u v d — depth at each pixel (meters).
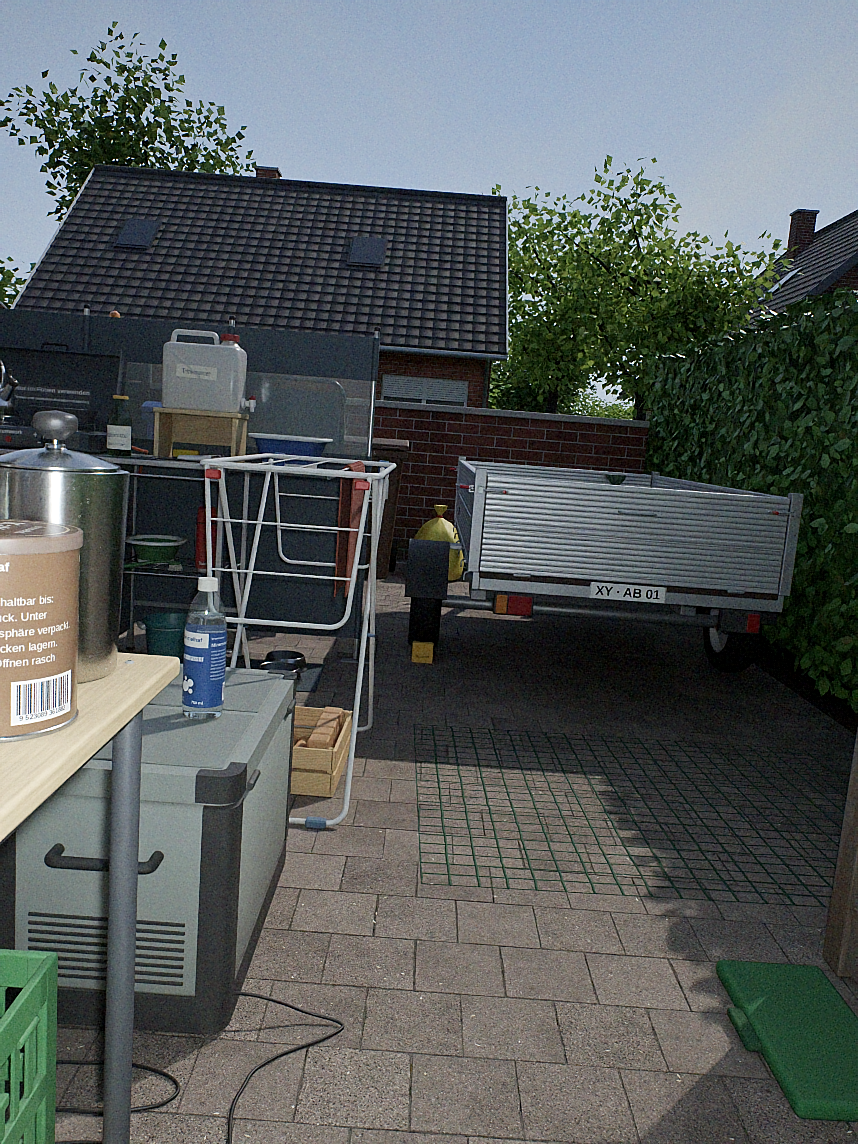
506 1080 1.383
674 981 1.678
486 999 1.580
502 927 1.818
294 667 3.478
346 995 1.561
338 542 2.367
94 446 3.300
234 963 1.441
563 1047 1.471
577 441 6.896
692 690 3.782
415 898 1.906
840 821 2.500
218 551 3.219
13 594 0.563
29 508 0.671
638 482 5.148
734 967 1.680
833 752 3.103
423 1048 1.441
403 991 1.585
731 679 4.024
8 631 0.565
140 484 3.714
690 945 1.806
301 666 3.568
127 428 3.208
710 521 3.168
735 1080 1.423
